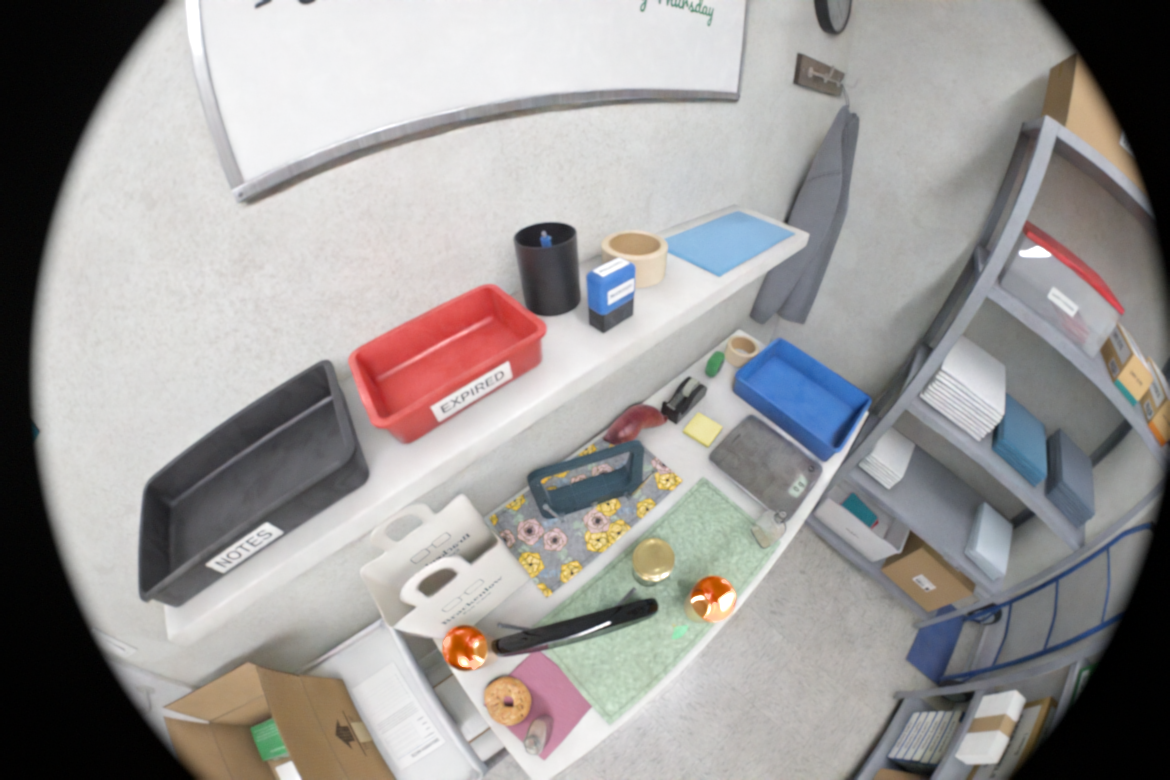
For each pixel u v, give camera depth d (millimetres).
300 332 322
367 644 601
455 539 567
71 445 114
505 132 362
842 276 1220
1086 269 359
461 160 349
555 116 388
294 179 241
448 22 236
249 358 288
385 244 345
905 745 624
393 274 371
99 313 129
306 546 244
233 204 208
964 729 427
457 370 393
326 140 236
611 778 841
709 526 704
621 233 533
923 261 934
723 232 646
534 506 745
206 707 250
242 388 294
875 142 864
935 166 748
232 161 181
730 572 633
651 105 466
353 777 307
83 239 89
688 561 655
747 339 1054
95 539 144
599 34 337
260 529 219
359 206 302
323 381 349
